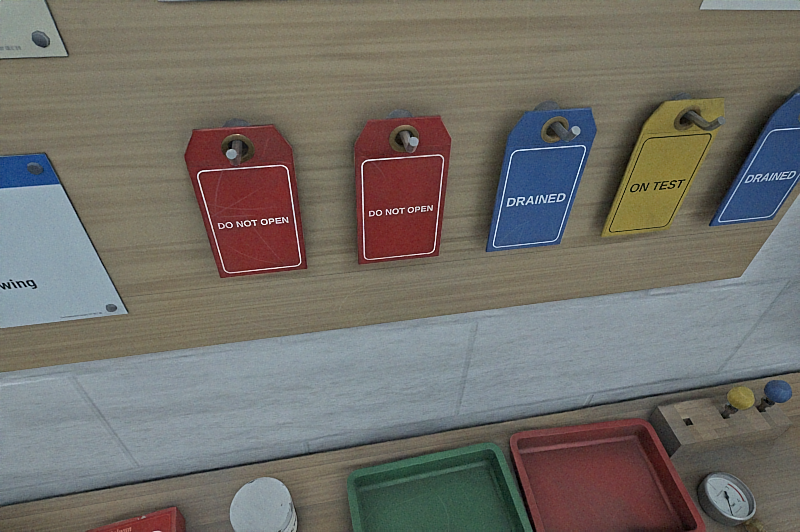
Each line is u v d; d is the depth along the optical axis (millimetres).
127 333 487
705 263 592
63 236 397
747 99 439
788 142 456
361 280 500
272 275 472
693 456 731
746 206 504
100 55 316
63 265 416
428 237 449
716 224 514
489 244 467
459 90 380
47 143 347
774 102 447
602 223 511
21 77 316
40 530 628
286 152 368
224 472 689
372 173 392
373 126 365
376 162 386
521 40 363
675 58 397
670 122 418
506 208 441
